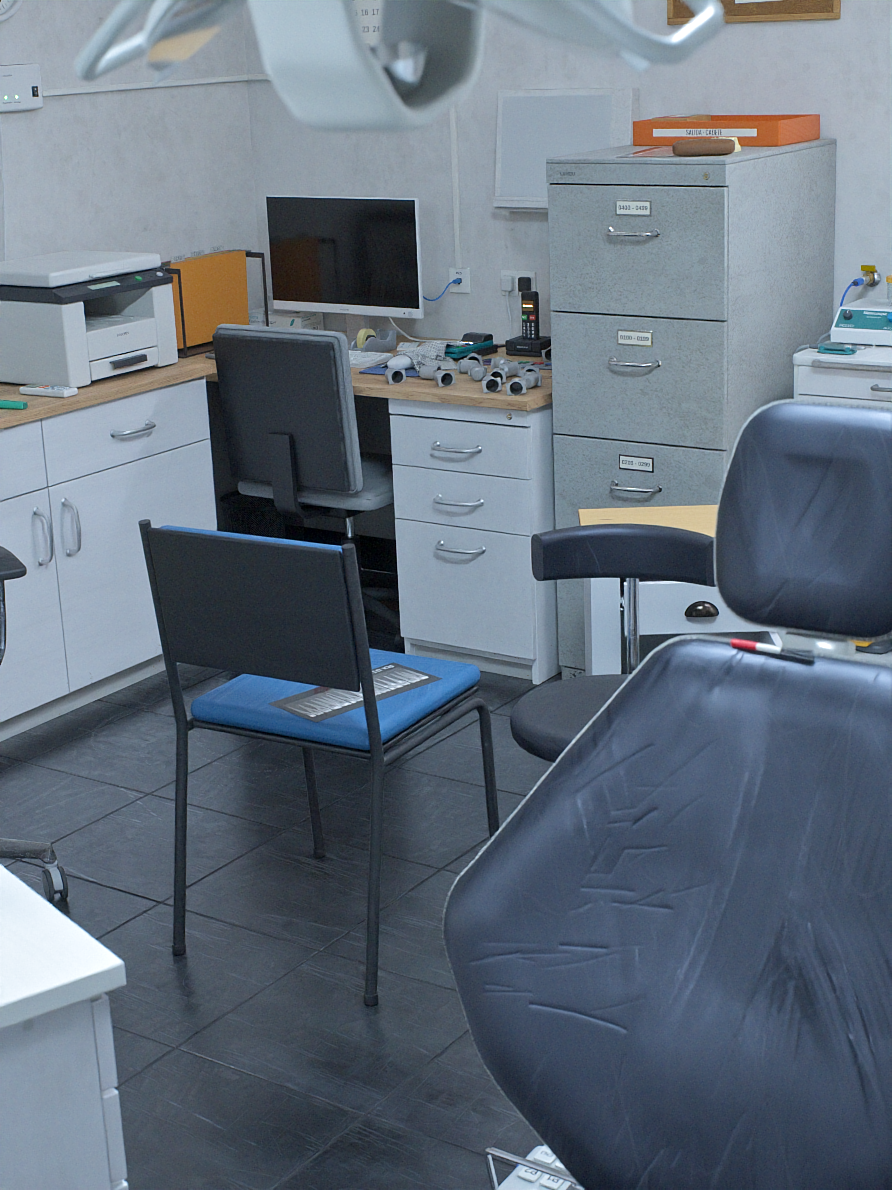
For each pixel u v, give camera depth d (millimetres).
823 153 4647
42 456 4545
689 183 4282
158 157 5434
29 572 4560
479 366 4870
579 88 5071
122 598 4841
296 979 3417
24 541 4533
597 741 1832
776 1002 1714
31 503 4536
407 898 3712
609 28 955
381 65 1059
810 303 4702
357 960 3477
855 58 4632
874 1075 1648
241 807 4176
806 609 1800
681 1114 1740
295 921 3637
